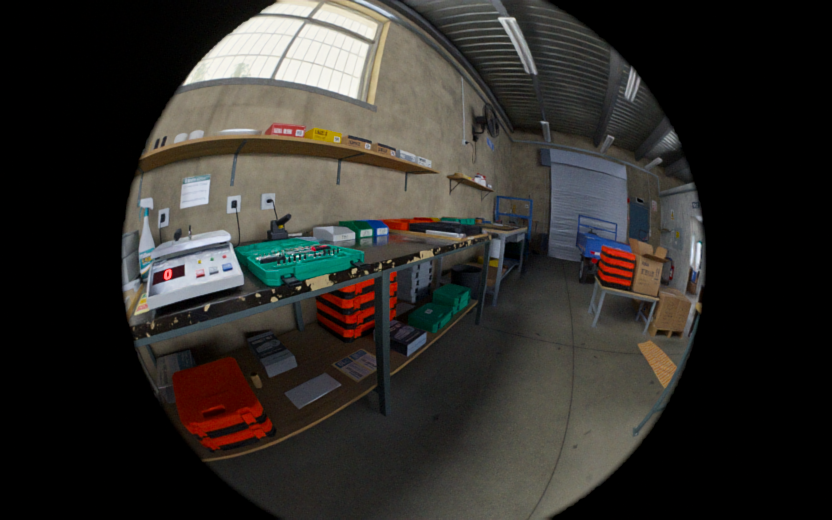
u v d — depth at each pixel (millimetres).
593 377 978
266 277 392
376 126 1565
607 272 1588
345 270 556
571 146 4609
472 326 1917
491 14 1030
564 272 3895
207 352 714
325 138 1035
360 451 669
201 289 265
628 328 1443
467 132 2973
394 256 734
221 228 802
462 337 1737
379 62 1361
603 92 1654
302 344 1119
